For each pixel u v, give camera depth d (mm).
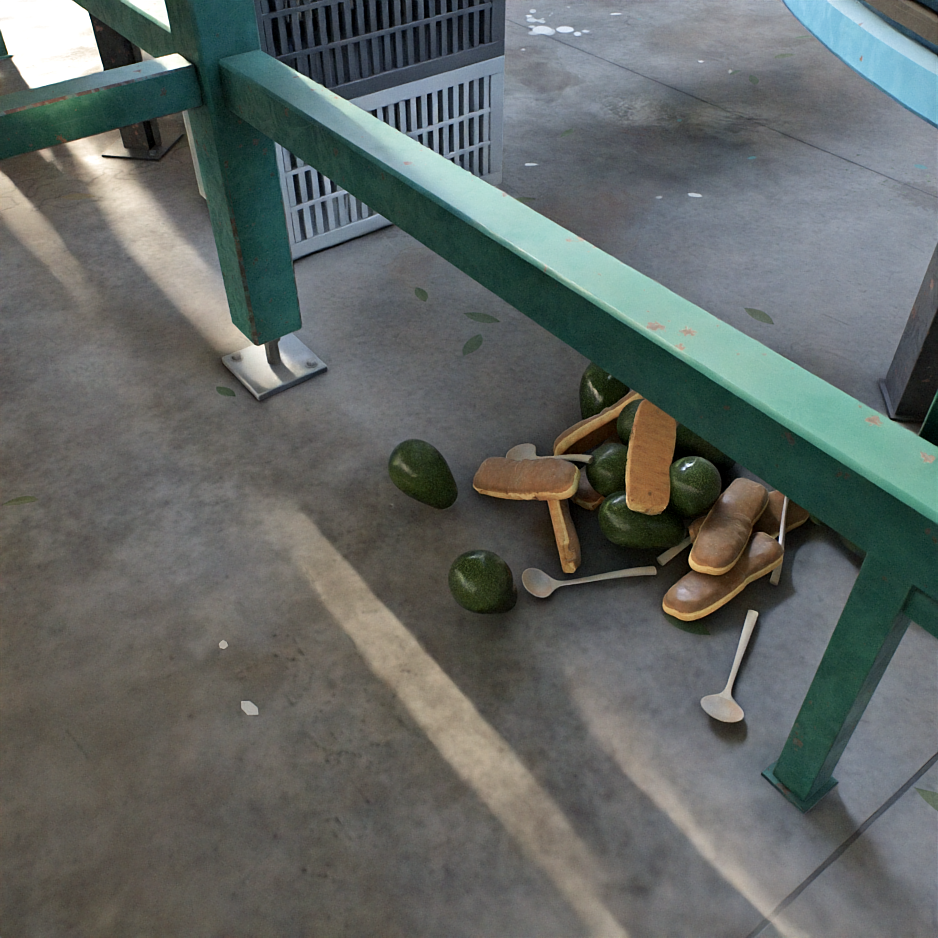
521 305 795
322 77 1616
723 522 1119
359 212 1774
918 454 582
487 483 1207
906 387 1309
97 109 1050
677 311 700
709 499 1118
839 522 606
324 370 1431
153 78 1069
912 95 712
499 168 1841
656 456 1143
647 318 693
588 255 760
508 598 1035
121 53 1866
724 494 1159
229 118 1136
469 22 1720
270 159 1200
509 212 814
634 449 1142
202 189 1816
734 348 665
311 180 1596
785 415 611
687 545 1161
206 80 1095
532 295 776
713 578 1087
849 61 783
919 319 1279
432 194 841
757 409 622
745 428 639
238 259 1258
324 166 981
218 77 1100
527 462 1186
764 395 626
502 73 1716
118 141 2037
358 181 935
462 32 1621
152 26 1206
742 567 1096
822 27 821
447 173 869
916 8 704
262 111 1047
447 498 1188
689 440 1197
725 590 1077
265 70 1061
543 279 754
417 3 1535
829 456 589
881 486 567
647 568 1128
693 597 1069
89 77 1063
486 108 1741
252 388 1390
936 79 686
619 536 1129
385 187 897
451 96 1685
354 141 922
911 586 690
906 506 557
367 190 928
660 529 1128
